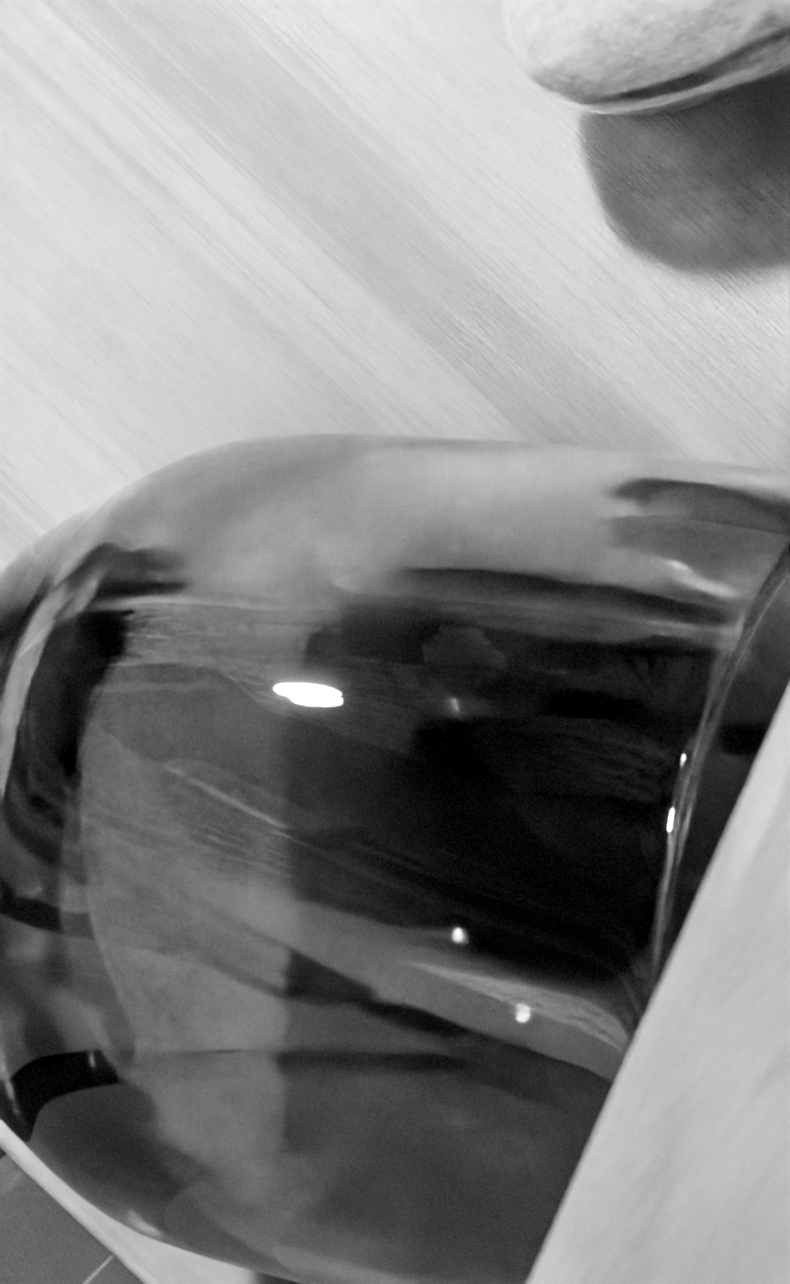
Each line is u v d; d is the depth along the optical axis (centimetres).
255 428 35.4
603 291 33.4
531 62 30.0
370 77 33.5
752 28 28.9
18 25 34.7
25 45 34.8
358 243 34.2
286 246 34.5
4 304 36.0
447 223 33.7
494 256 33.7
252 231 34.6
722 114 32.3
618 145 32.8
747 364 33.1
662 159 32.7
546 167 33.1
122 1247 40.0
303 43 33.6
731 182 32.5
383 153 33.7
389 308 34.3
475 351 34.1
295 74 33.8
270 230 34.5
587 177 33.0
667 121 32.5
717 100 32.3
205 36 34.0
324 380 34.9
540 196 33.3
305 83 33.8
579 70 29.7
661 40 29.1
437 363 34.3
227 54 34.0
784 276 32.6
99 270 35.4
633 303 33.3
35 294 35.8
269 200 34.4
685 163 32.6
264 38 33.8
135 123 34.6
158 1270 40.0
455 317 34.1
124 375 35.7
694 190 32.7
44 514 36.7
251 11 33.7
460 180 33.5
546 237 33.4
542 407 34.1
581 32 29.3
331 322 34.6
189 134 34.4
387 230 34.0
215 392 35.4
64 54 34.7
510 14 30.0
